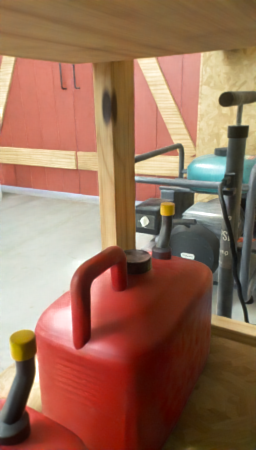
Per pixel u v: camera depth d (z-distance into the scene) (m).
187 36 0.412
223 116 1.915
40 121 2.661
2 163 2.967
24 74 2.604
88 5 0.264
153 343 0.431
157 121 2.228
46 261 1.592
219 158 1.399
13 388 0.347
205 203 1.340
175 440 0.497
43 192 2.821
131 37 0.403
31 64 2.551
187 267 0.596
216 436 0.502
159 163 2.279
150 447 0.458
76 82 2.421
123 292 0.502
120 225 0.760
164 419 0.470
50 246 1.757
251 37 0.445
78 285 0.415
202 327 0.571
